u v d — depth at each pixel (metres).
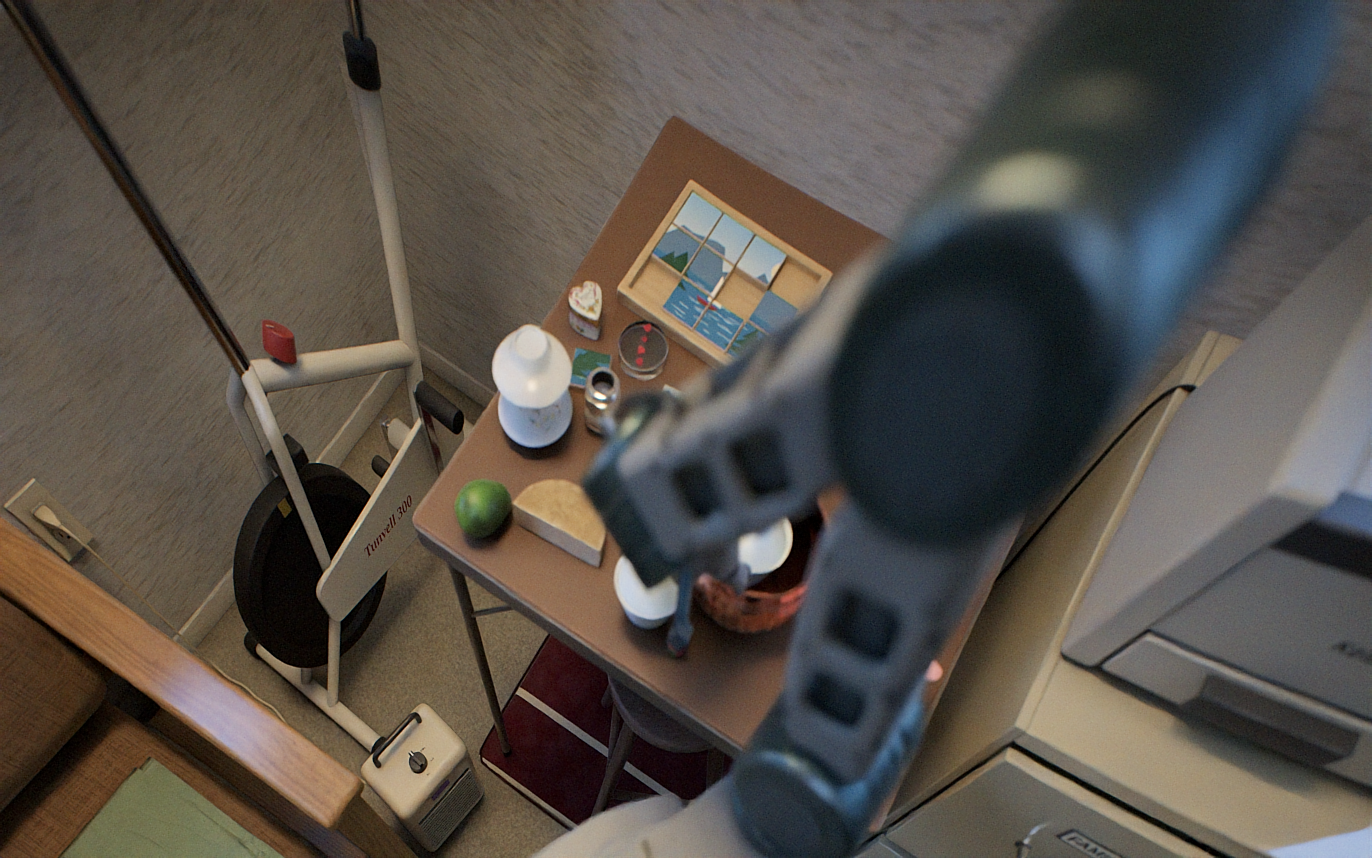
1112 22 0.186
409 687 1.555
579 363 0.885
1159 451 0.826
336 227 1.453
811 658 0.344
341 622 1.429
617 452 0.359
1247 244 0.849
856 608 0.314
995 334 0.191
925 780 0.967
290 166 1.329
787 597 0.702
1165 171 0.174
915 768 1.048
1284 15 0.184
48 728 0.963
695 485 0.336
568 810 1.476
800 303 0.921
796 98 0.952
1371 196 0.801
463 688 1.557
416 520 0.830
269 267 1.360
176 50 1.133
